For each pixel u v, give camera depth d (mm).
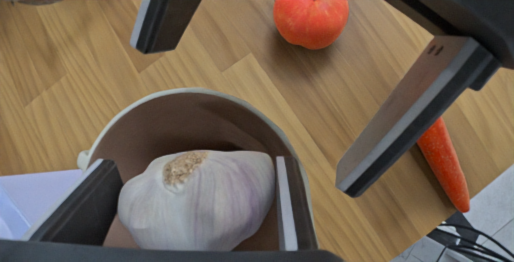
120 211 112
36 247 59
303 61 351
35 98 373
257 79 353
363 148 94
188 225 106
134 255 58
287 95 349
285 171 109
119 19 371
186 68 360
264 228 230
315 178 341
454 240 566
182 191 109
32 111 372
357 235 334
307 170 342
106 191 112
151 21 93
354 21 350
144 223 103
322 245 336
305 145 344
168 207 107
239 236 108
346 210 336
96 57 370
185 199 108
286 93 350
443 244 549
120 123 164
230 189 102
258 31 357
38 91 373
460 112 334
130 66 365
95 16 374
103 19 373
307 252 59
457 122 334
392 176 335
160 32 97
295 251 59
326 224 337
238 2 361
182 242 105
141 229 103
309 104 347
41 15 381
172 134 216
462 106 334
